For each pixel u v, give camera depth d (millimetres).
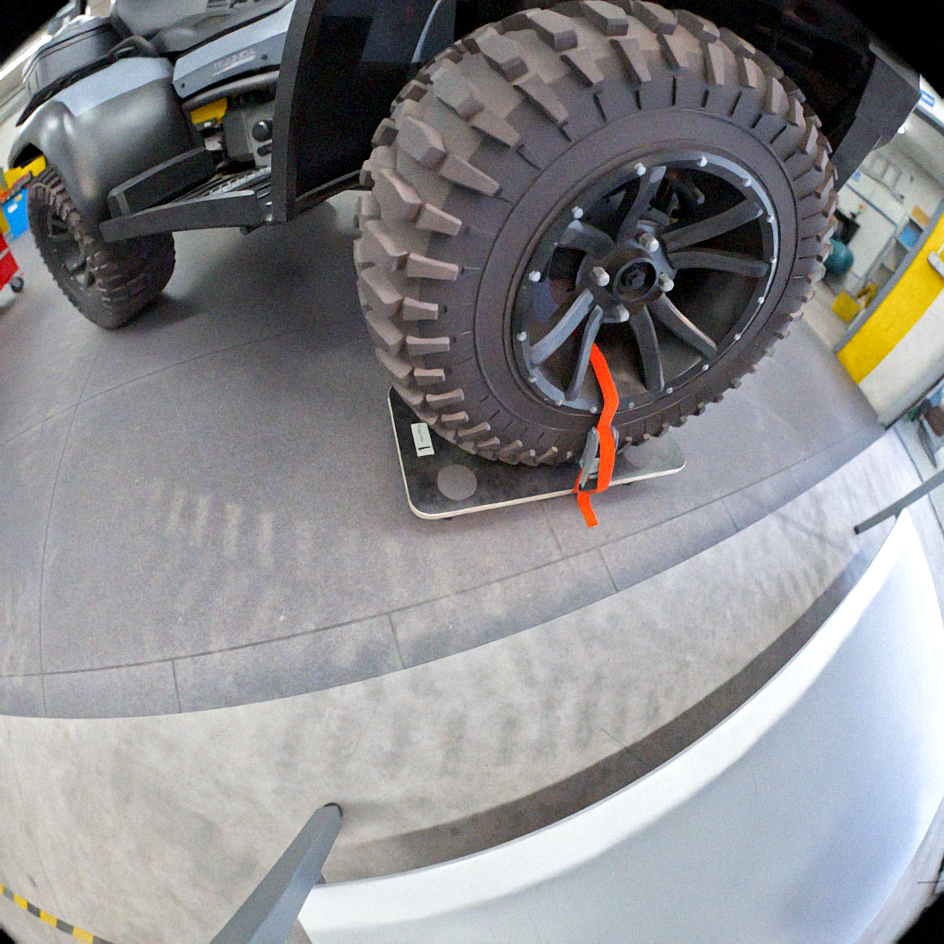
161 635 511
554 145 181
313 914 203
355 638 567
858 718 328
